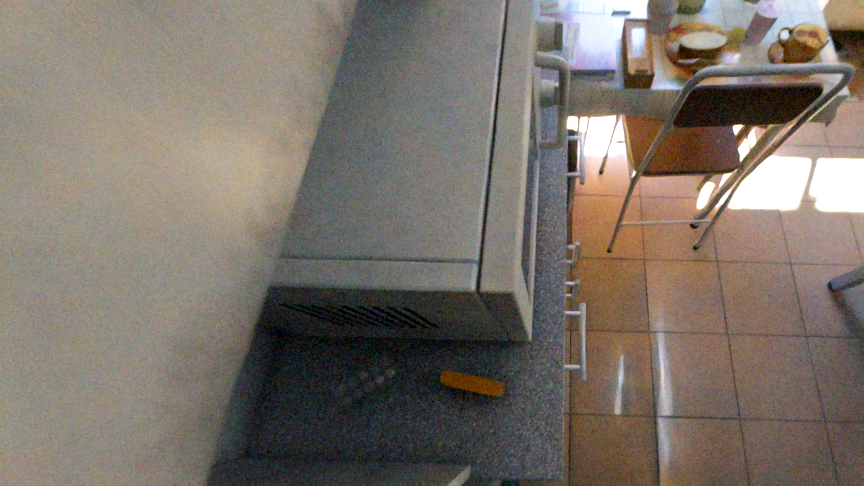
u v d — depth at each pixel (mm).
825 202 1590
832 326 1397
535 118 444
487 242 262
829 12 1720
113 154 62
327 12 118
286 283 249
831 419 1281
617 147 1686
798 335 1385
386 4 347
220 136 81
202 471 79
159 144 69
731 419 1279
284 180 101
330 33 119
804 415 1284
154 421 69
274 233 98
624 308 1416
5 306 50
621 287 1446
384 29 335
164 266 70
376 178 278
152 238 68
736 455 1238
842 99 818
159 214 69
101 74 60
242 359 89
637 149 1115
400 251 257
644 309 1415
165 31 69
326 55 118
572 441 1249
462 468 412
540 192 572
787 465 1229
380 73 316
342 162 283
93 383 60
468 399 464
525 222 489
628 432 1260
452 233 263
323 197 272
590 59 807
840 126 1739
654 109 857
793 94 753
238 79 86
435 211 269
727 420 1277
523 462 439
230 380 86
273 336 481
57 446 56
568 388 1310
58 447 56
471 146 290
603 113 871
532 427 453
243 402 437
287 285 249
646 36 811
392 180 278
